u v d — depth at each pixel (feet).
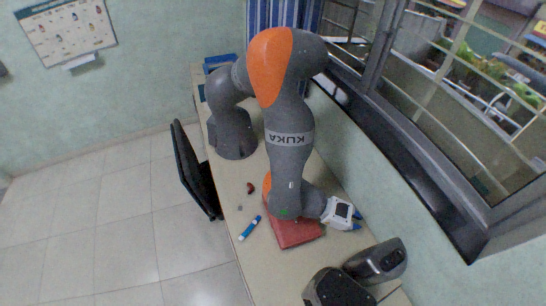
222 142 3.175
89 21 3.614
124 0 3.733
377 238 2.468
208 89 2.456
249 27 3.491
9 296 2.704
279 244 2.252
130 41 4.568
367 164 2.406
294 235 2.262
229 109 2.673
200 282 4.013
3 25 2.514
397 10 1.749
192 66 5.656
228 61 5.864
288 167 1.646
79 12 3.335
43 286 3.132
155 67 5.470
